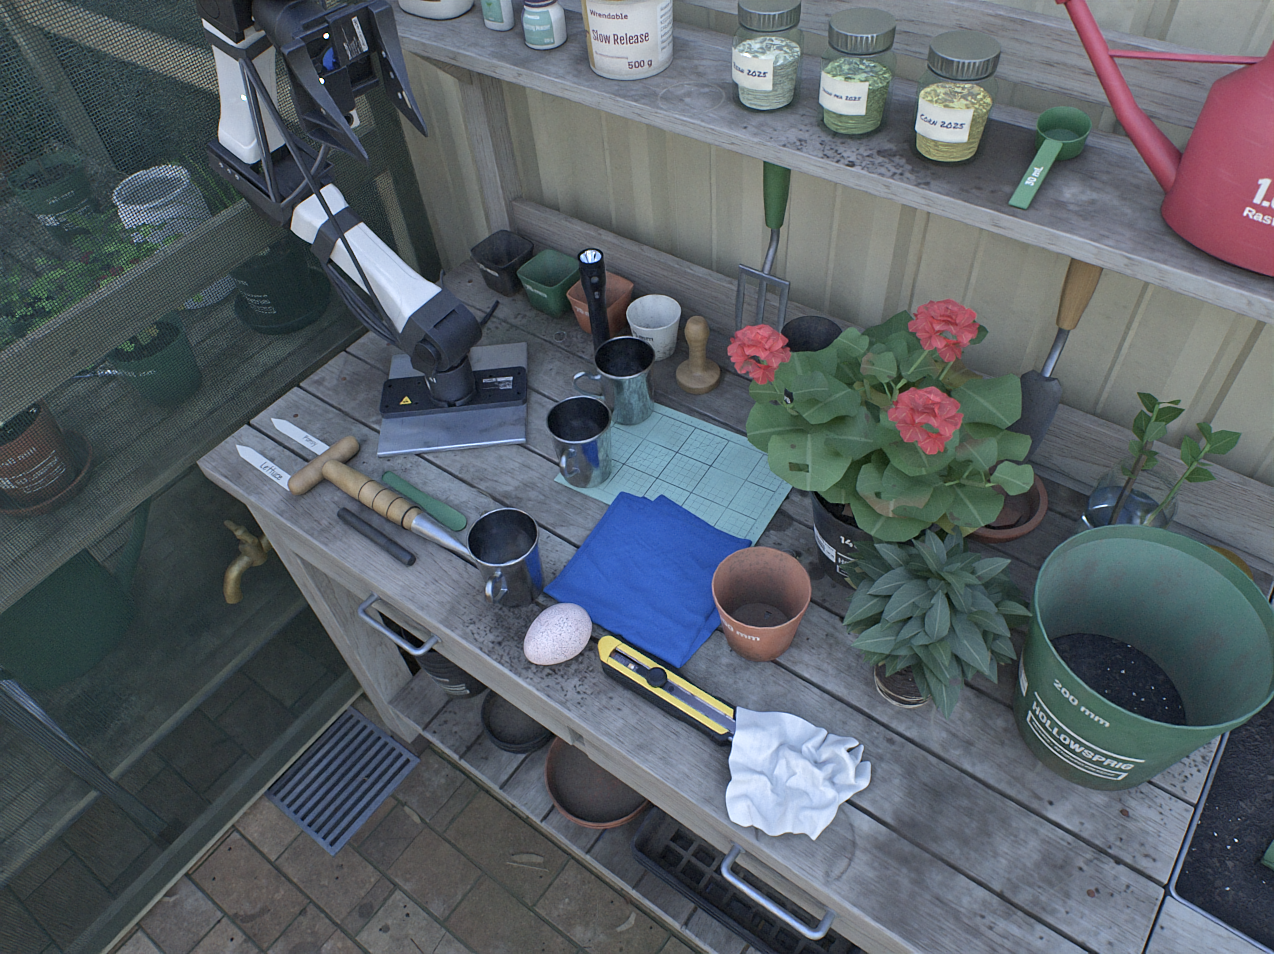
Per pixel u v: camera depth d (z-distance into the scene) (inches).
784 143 33.53
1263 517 38.38
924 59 34.48
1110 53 27.13
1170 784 33.86
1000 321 43.94
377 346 53.28
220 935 65.58
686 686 37.01
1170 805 33.34
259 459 47.84
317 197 41.28
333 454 46.29
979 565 31.71
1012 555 41.08
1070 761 32.81
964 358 47.15
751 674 37.97
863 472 32.54
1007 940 30.84
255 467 47.58
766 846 33.45
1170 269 27.61
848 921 34.95
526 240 54.63
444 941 64.46
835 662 38.07
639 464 45.73
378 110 52.93
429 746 74.22
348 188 53.57
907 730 35.96
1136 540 32.96
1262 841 34.31
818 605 40.30
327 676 71.40
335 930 65.47
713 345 51.41
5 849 53.12
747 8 32.43
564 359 51.48
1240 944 30.22
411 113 35.66
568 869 67.13
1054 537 41.44
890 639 31.30
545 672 38.66
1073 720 30.62
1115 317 40.79
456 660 45.17
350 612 58.50
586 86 37.38
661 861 56.40
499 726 63.34
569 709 37.49
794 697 37.18
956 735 35.70
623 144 51.42
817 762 34.87
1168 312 38.72
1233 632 31.69
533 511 44.42
